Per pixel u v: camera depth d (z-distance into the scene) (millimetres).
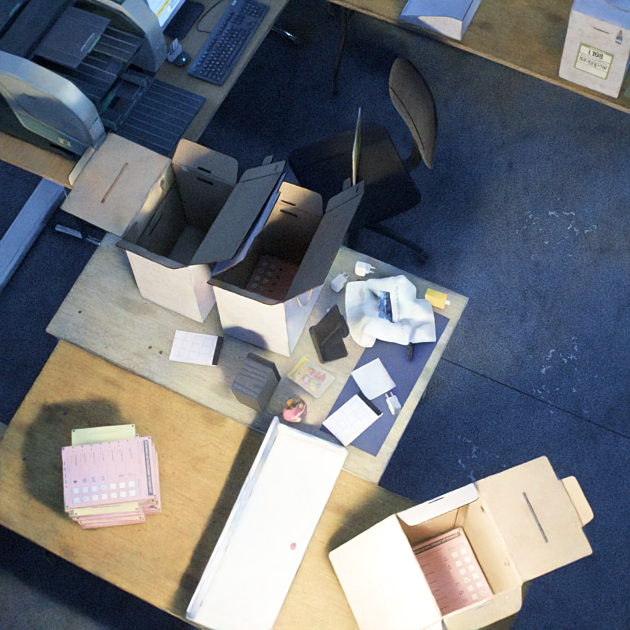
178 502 4055
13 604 4670
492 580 3830
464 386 5042
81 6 4565
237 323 4199
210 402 4215
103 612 4652
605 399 4994
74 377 4271
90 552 3982
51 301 5276
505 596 3475
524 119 5635
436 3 4981
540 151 5552
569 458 4884
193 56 4944
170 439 4157
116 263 4472
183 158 4153
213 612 3851
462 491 3602
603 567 4673
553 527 3564
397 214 4910
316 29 5909
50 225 5451
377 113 5670
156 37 4628
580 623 4575
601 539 4725
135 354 4305
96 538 4003
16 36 4403
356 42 5865
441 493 4837
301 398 4122
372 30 5897
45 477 4105
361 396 4193
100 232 5425
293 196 4044
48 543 3998
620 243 5324
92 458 3963
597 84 4730
